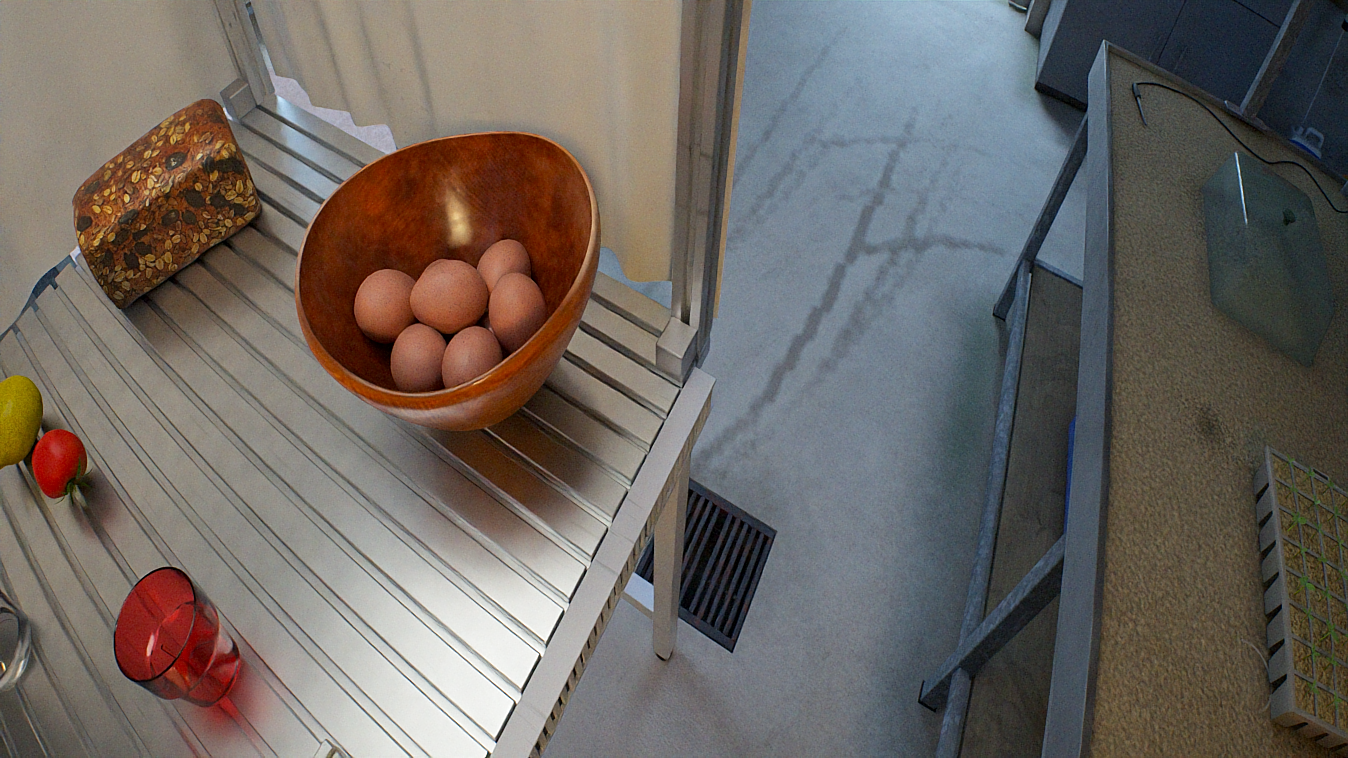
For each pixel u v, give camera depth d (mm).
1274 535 734
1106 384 885
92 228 652
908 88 2774
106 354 700
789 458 1745
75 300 729
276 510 599
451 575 590
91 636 512
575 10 611
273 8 890
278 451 634
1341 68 2359
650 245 745
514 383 510
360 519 601
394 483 623
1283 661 646
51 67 677
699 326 695
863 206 2320
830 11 3114
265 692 508
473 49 711
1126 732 641
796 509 1665
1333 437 870
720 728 1374
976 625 1289
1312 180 1276
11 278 691
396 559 582
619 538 610
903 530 1645
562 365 711
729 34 487
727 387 1860
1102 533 757
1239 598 725
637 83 610
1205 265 1065
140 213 680
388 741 498
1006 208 2370
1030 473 1490
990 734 1173
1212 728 639
